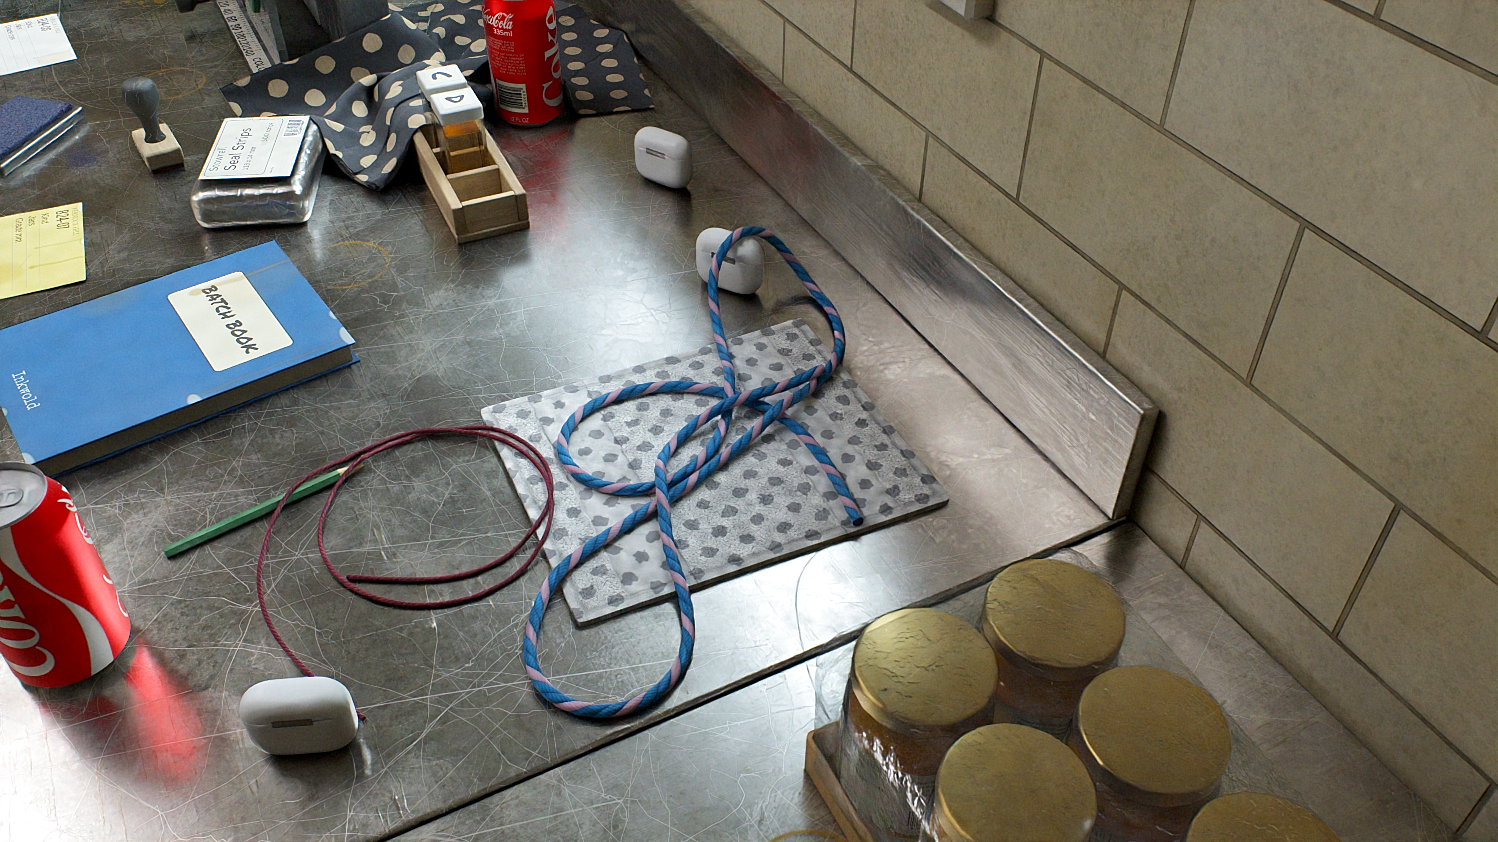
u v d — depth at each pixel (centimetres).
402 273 97.6
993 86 78.6
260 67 119.2
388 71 117.8
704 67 112.0
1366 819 63.6
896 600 73.8
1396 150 54.7
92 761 65.2
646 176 107.3
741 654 70.8
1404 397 58.3
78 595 65.3
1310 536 66.3
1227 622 72.9
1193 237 67.2
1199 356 69.6
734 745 66.3
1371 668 65.4
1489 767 60.5
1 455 82.0
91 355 86.8
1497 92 49.9
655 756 65.8
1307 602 68.0
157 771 64.8
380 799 63.7
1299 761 66.0
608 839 62.2
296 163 102.6
